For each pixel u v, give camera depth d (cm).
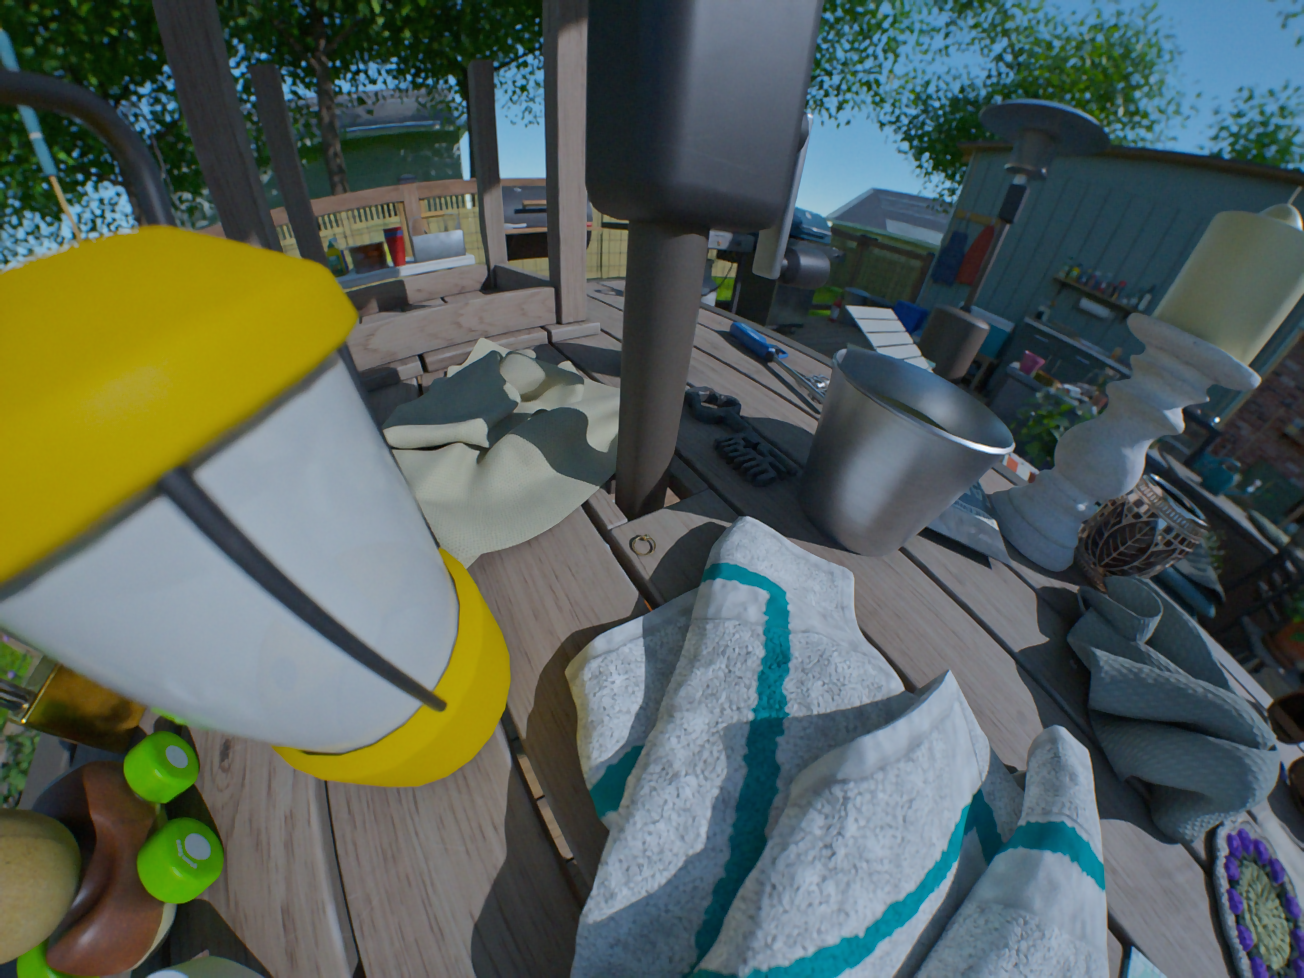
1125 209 115.8
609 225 188.7
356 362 32.9
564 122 27.3
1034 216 182.6
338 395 5.2
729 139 8.8
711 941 6.1
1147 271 120.4
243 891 6.1
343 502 5.2
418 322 34.6
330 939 6.0
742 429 28.6
